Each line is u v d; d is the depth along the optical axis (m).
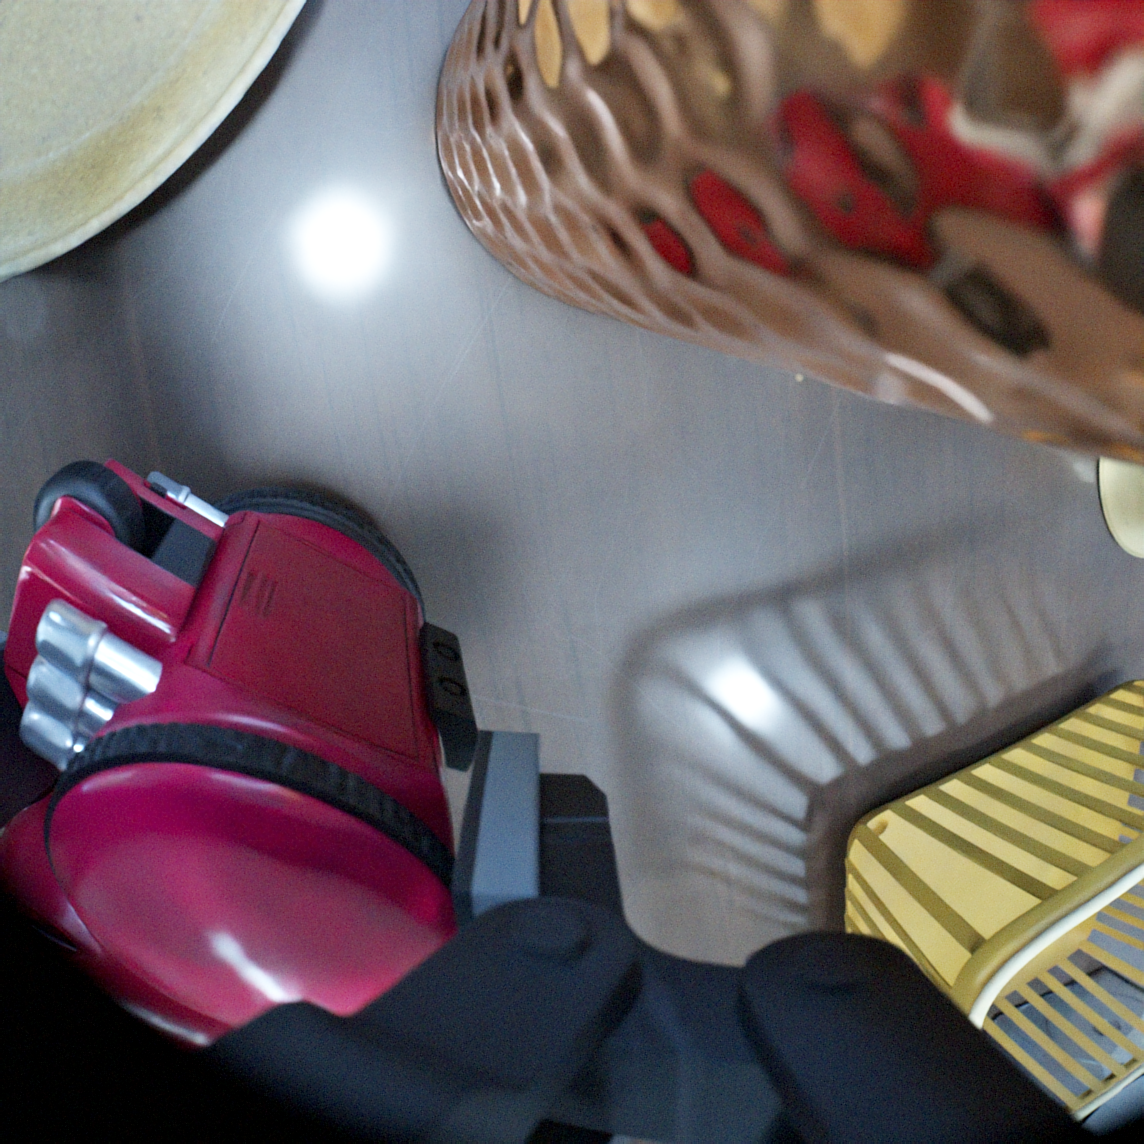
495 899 0.051
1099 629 0.226
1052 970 0.245
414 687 0.097
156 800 0.052
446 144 0.137
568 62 0.066
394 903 0.060
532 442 0.157
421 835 0.067
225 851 0.053
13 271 0.096
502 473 0.155
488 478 0.154
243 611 0.087
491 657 0.154
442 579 0.150
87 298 0.122
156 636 0.074
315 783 0.061
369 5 0.142
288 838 0.056
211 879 0.052
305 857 0.057
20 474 0.115
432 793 0.077
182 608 0.079
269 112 0.136
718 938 0.178
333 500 0.134
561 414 0.159
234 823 0.055
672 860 0.171
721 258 0.057
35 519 0.078
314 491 0.141
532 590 0.158
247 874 0.054
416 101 0.147
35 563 0.068
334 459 0.142
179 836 0.052
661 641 0.169
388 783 0.072
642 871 0.168
